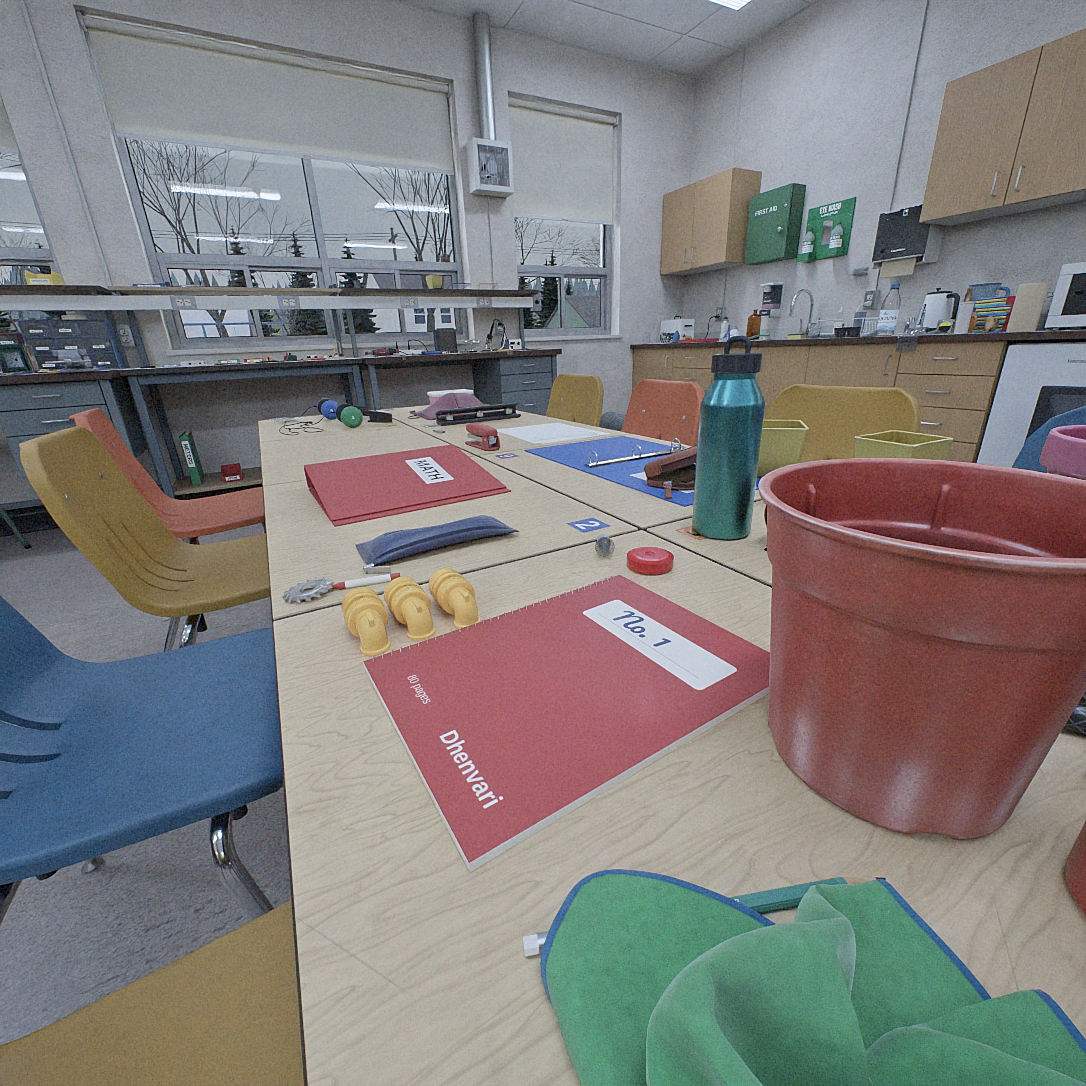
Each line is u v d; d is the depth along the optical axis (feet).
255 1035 1.280
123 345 9.703
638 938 0.672
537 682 1.194
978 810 0.768
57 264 9.359
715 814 0.871
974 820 0.778
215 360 10.569
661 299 15.321
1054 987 0.625
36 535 9.748
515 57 11.533
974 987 0.615
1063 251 8.341
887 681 0.726
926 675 0.692
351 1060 0.588
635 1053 0.554
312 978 0.666
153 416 10.357
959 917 0.704
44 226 9.139
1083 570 0.556
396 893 0.766
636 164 13.668
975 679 0.667
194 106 9.497
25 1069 1.220
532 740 1.020
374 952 0.692
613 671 1.222
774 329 13.134
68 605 6.859
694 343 13.045
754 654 1.264
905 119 9.809
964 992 0.612
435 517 2.468
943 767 0.739
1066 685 0.666
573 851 0.818
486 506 2.604
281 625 1.541
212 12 9.046
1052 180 7.584
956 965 0.632
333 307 10.595
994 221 9.012
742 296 13.838
